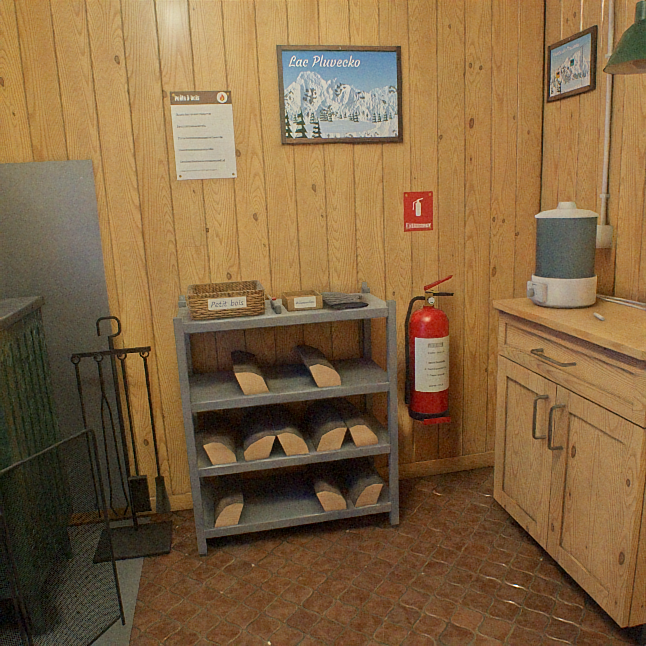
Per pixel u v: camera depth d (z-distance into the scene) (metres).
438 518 2.076
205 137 1.946
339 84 1.992
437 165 2.136
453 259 2.225
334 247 2.120
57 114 1.838
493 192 2.201
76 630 1.567
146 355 2.062
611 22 1.734
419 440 2.362
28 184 1.833
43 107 1.825
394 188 2.119
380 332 2.227
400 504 2.183
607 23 1.774
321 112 1.999
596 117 1.876
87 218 1.892
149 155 1.923
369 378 1.957
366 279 2.171
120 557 1.886
